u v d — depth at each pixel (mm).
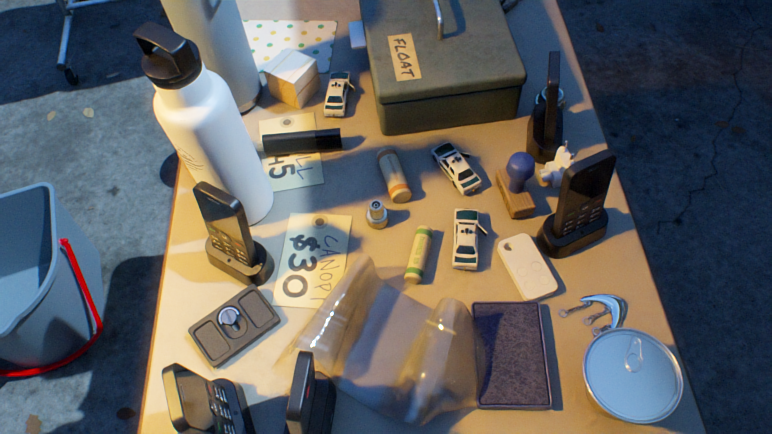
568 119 756
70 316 1297
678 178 1558
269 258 646
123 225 1565
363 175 724
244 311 619
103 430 1278
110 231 1556
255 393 586
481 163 725
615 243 656
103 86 1852
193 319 632
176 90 508
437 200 699
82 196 1623
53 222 1262
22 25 2037
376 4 771
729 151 1597
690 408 557
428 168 725
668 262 1428
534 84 792
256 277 636
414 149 742
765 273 1399
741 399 1246
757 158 1580
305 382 464
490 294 631
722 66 1768
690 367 1289
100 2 1887
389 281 645
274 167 735
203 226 695
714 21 1875
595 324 607
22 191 1314
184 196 720
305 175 726
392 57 715
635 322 606
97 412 1300
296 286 645
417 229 661
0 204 1319
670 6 1923
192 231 692
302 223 689
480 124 758
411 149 742
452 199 698
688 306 1365
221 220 591
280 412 574
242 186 627
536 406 554
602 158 565
